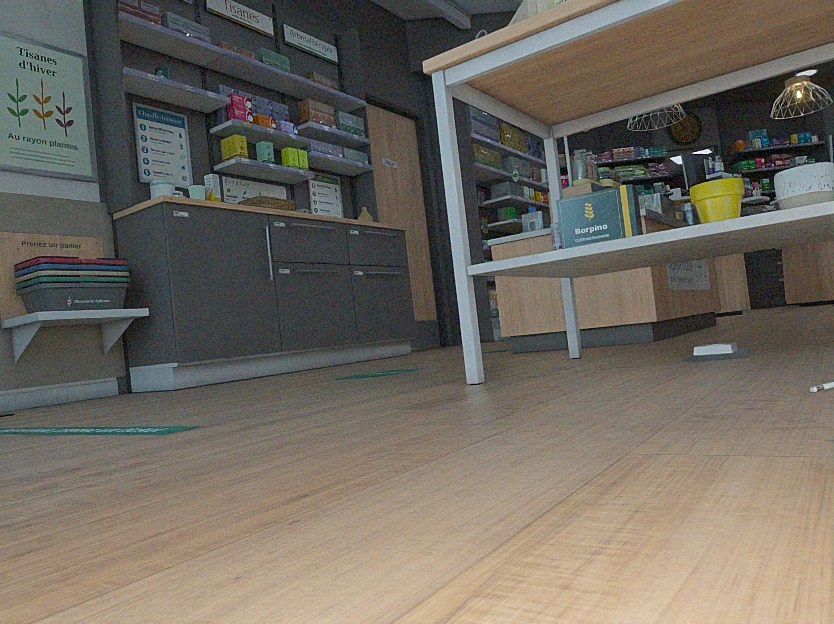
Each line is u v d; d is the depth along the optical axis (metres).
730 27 1.430
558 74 1.599
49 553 0.460
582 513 0.417
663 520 0.385
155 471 0.765
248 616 0.312
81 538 0.492
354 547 0.400
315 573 0.361
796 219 1.088
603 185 3.066
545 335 2.728
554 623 0.270
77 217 3.014
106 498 0.636
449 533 0.407
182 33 3.394
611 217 1.526
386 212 5.131
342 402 1.399
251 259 3.270
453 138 1.493
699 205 1.303
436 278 5.567
